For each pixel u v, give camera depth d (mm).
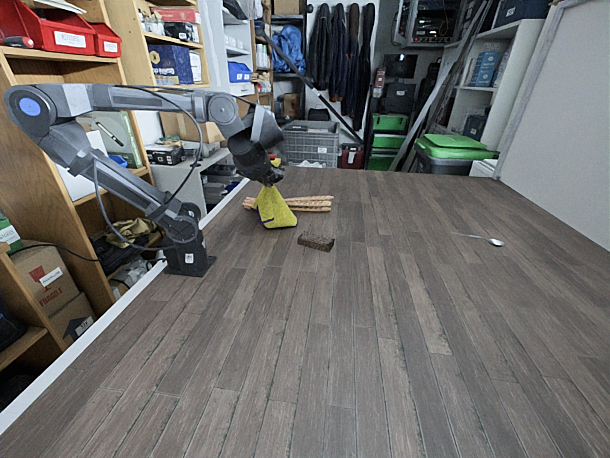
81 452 323
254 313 513
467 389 396
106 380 397
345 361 430
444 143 1844
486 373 418
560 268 658
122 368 414
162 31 1343
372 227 821
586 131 826
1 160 965
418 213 914
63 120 440
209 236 756
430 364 428
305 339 464
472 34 2423
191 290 565
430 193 1078
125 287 1358
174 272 609
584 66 854
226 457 320
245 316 506
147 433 340
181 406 368
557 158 925
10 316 917
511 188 1146
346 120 3579
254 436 339
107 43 1092
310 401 376
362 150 3582
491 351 452
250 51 2367
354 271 631
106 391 384
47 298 1091
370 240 754
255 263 650
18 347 913
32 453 322
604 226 747
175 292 559
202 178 1527
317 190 1084
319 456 322
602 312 535
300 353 440
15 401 374
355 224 836
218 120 478
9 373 1145
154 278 596
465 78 2538
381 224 839
